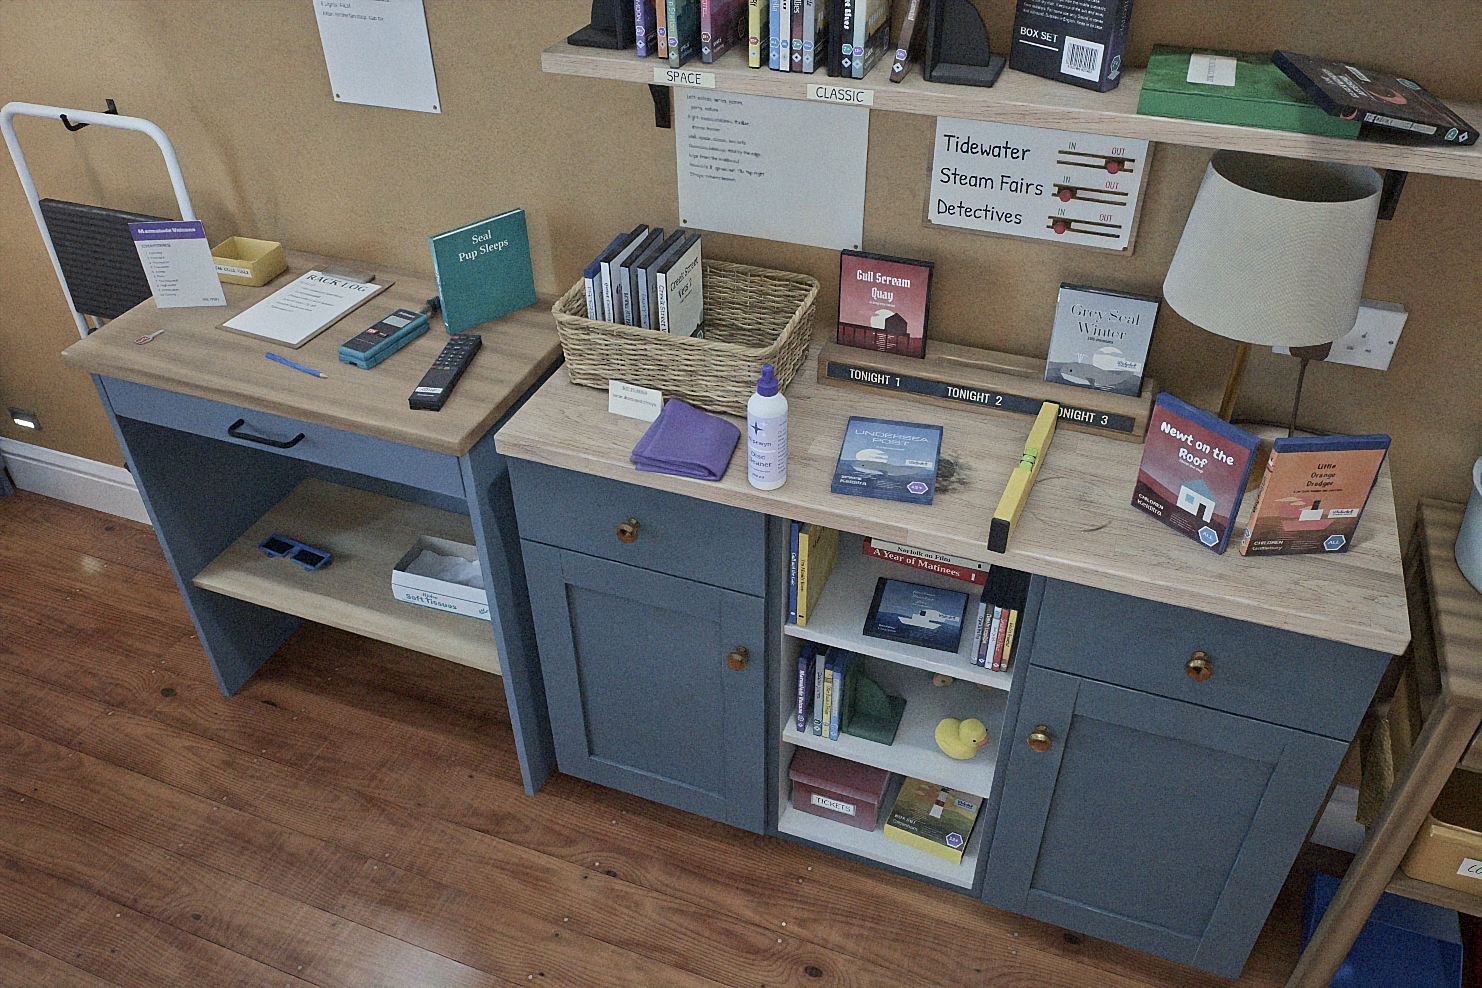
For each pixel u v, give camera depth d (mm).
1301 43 1365
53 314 2541
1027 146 1540
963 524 1473
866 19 1373
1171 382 1677
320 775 2222
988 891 1868
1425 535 1556
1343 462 1330
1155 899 1745
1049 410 1591
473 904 1993
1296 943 1911
